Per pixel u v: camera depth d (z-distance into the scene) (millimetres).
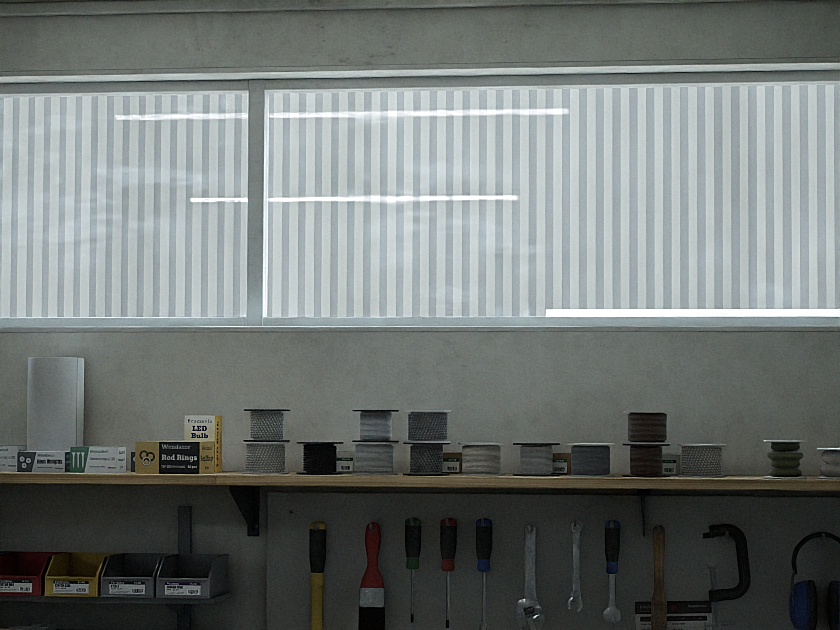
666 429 4115
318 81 4325
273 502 4189
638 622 4085
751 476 4005
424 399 4179
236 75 4293
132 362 4258
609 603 4047
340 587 4163
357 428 4193
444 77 4292
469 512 4138
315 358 4211
